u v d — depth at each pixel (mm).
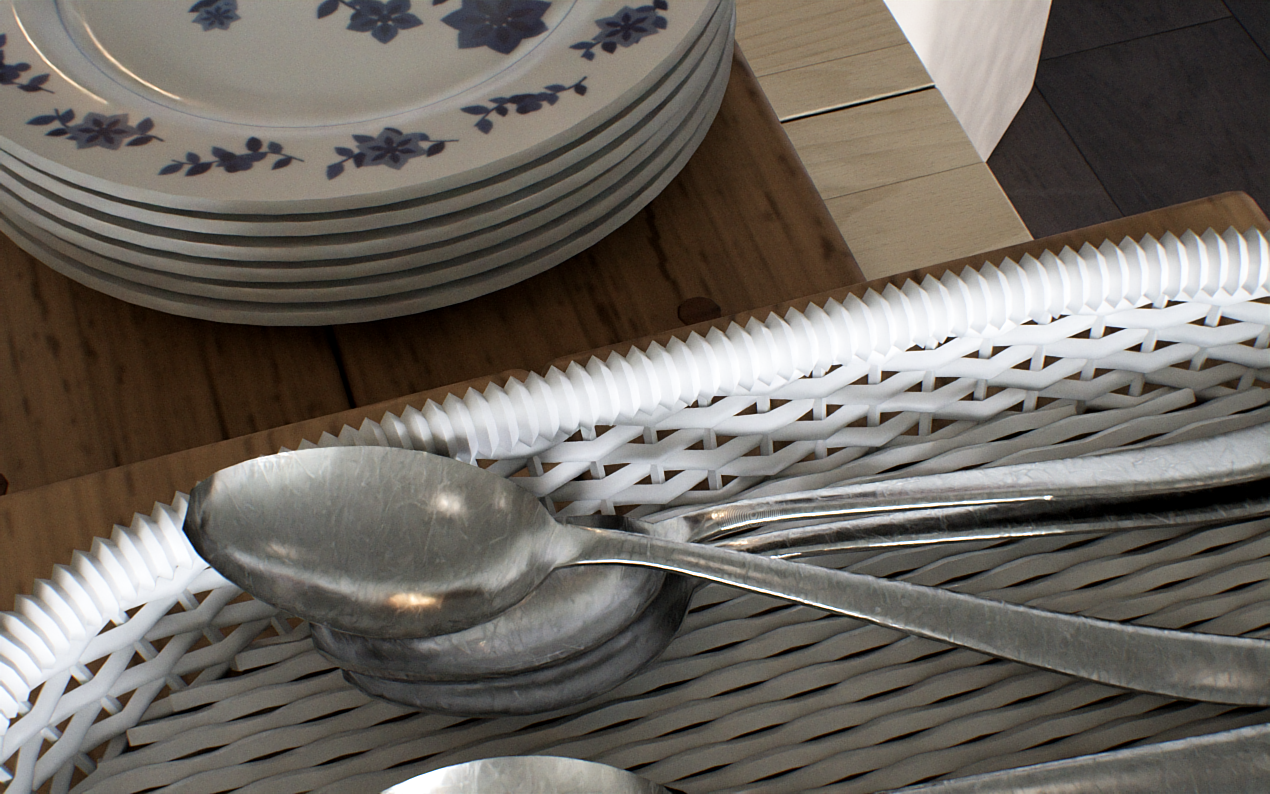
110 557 342
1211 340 392
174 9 490
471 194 442
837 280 486
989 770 348
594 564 337
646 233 498
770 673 362
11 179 459
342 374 489
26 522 392
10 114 453
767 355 370
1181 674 352
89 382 473
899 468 394
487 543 350
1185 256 381
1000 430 394
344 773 353
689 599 352
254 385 471
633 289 486
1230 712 359
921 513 365
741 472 387
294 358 476
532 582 340
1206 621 371
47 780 357
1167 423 394
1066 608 369
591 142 451
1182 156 1709
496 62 474
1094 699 357
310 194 434
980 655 363
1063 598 368
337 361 500
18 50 469
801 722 354
